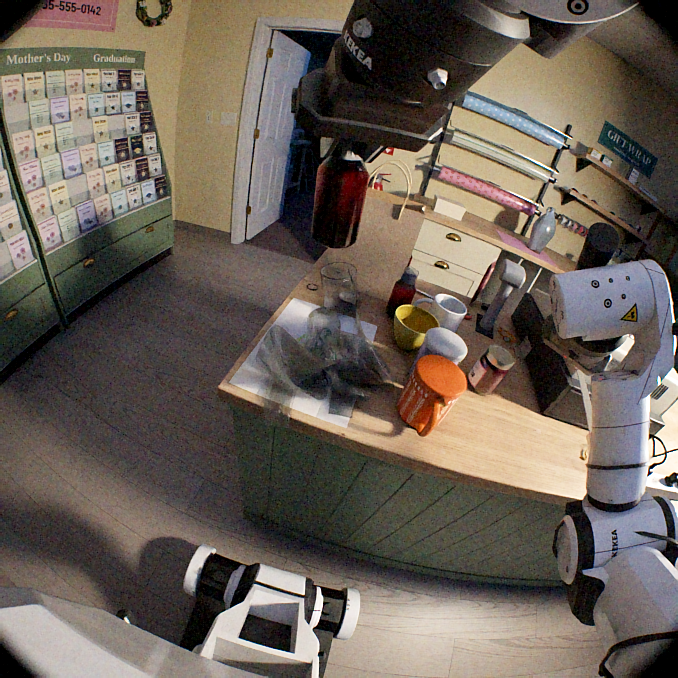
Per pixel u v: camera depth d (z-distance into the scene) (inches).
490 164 74.42
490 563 32.65
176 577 33.00
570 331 9.25
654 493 16.87
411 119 7.18
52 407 45.92
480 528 25.80
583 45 42.40
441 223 68.25
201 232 114.08
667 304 6.88
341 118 7.25
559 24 2.86
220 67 72.81
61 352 56.25
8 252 39.51
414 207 28.77
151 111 67.31
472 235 67.68
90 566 29.07
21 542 25.97
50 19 25.47
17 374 47.50
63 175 48.98
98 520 34.94
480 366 22.69
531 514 22.30
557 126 60.70
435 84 4.64
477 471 17.83
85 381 53.11
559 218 74.00
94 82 46.08
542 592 37.92
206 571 29.48
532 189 74.41
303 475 26.65
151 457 46.35
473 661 28.69
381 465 22.20
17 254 41.59
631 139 52.57
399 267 28.74
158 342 66.95
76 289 60.88
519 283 27.65
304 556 40.53
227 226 109.85
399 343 25.55
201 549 32.59
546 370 24.37
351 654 29.49
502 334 31.91
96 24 36.74
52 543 28.70
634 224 66.77
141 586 30.10
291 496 30.84
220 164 95.01
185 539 37.88
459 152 75.18
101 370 56.46
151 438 49.04
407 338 24.20
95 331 64.07
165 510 40.33
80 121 47.21
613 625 4.22
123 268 75.62
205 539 38.84
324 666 24.04
